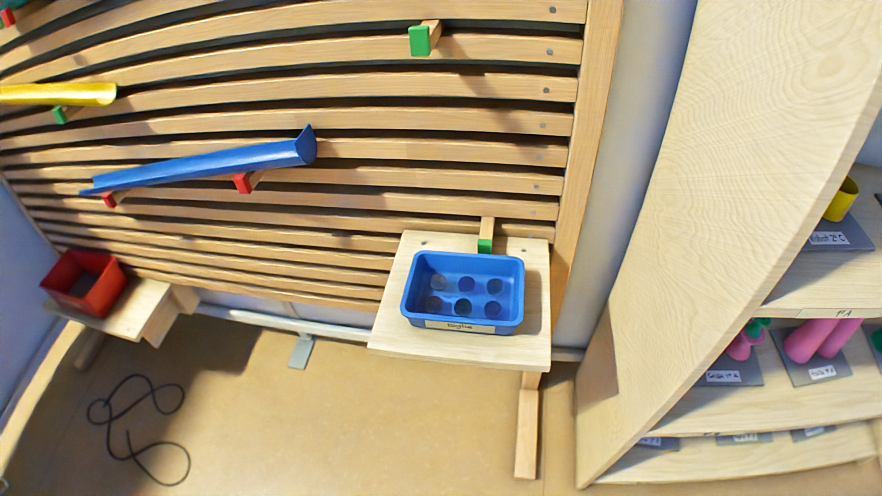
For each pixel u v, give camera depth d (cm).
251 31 47.3
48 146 71.1
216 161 62.7
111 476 84.3
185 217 79.6
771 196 28.9
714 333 37.0
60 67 52.8
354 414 103.4
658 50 49.5
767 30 27.9
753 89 31.2
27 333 97.3
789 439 77.5
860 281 32.6
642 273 62.2
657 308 54.2
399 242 71.5
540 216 62.7
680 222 48.5
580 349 101.6
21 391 90.2
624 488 84.6
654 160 61.7
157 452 91.8
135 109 58.2
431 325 52.5
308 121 56.4
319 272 81.3
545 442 95.7
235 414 102.4
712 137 40.1
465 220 67.1
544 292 57.4
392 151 58.3
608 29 41.4
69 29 47.5
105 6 49.0
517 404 104.0
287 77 52.7
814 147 23.1
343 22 45.6
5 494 70.4
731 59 34.9
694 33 43.2
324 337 121.9
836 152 20.7
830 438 74.6
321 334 112.4
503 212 63.3
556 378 108.9
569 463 91.0
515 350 50.8
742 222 33.6
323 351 118.2
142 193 73.1
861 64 17.4
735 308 33.5
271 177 65.0
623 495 83.4
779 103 27.3
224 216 73.9
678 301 47.2
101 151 66.3
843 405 51.9
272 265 82.4
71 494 77.4
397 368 113.7
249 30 47.2
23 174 76.2
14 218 92.8
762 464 74.6
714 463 77.4
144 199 77.1
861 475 71.3
